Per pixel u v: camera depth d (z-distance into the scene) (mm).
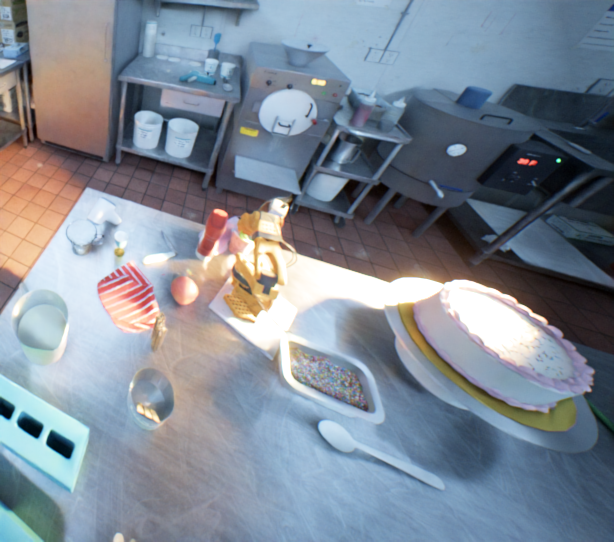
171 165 2600
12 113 2934
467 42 1643
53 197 2246
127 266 792
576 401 431
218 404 531
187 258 824
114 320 673
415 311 562
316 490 428
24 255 1793
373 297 705
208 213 2105
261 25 2130
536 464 438
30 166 2573
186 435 493
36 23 2151
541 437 397
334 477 439
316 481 436
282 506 415
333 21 1913
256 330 638
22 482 441
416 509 405
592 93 1487
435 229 1923
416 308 564
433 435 477
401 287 618
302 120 1668
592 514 389
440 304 516
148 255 835
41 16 2103
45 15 2085
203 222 2028
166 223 939
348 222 1999
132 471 453
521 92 1608
